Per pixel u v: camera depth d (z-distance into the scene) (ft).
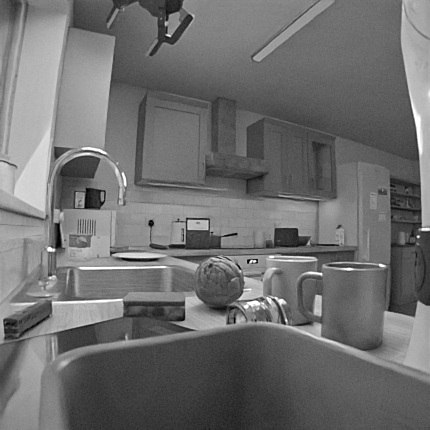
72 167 6.053
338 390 0.374
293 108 9.920
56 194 5.703
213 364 0.461
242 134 10.173
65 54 4.514
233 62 7.168
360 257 9.749
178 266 3.590
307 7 4.994
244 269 7.618
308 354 0.432
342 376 0.374
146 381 0.400
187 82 8.274
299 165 9.968
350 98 8.812
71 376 0.332
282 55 6.748
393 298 12.617
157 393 0.406
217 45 6.438
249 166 8.438
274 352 0.490
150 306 1.372
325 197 10.606
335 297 1.055
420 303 0.626
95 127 4.757
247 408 0.480
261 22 5.565
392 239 14.283
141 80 8.101
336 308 1.049
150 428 0.391
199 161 8.169
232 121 9.385
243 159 8.350
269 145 9.349
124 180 2.598
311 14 5.013
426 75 0.697
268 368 0.489
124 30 5.807
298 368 0.444
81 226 6.086
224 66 7.374
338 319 1.039
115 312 1.490
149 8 1.356
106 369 0.374
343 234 9.919
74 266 3.157
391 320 1.344
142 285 3.398
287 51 6.563
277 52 6.632
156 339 0.424
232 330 0.490
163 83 8.319
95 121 4.758
